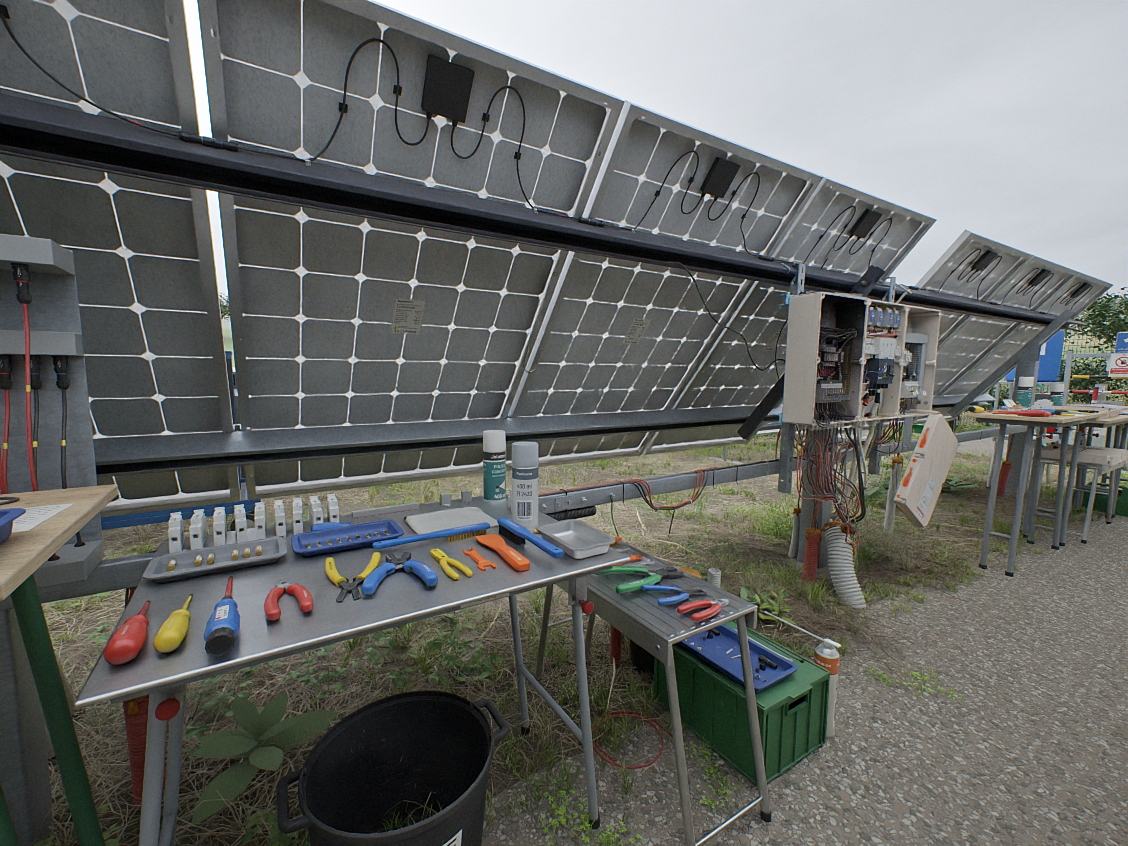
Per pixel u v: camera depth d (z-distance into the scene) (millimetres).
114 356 1360
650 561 1449
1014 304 3800
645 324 2180
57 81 935
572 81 1308
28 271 955
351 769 1090
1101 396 8196
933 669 1780
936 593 2388
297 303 1463
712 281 2163
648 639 1094
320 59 1097
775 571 2426
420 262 1531
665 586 1258
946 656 1862
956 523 3502
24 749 1033
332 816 1037
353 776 1094
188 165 1101
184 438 1561
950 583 2439
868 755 1379
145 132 1006
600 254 1633
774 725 1274
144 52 984
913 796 1251
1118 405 3949
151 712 701
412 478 2208
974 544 3024
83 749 1351
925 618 2145
